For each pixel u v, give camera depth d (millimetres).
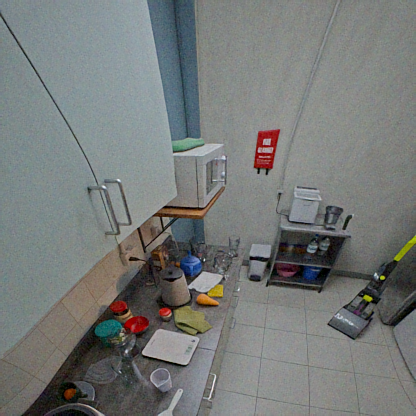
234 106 1782
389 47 1642
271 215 2424
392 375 1805
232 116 1812
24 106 369
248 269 2728
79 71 455
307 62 1661
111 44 532
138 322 1110
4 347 353
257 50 1671
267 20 1637
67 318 880
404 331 1936
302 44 1644
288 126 1788
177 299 1141
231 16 1657
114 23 549
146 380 902
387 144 1811
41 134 377
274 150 1871
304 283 2519
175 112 1632
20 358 690
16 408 717
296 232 2517
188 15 1631
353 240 2415
